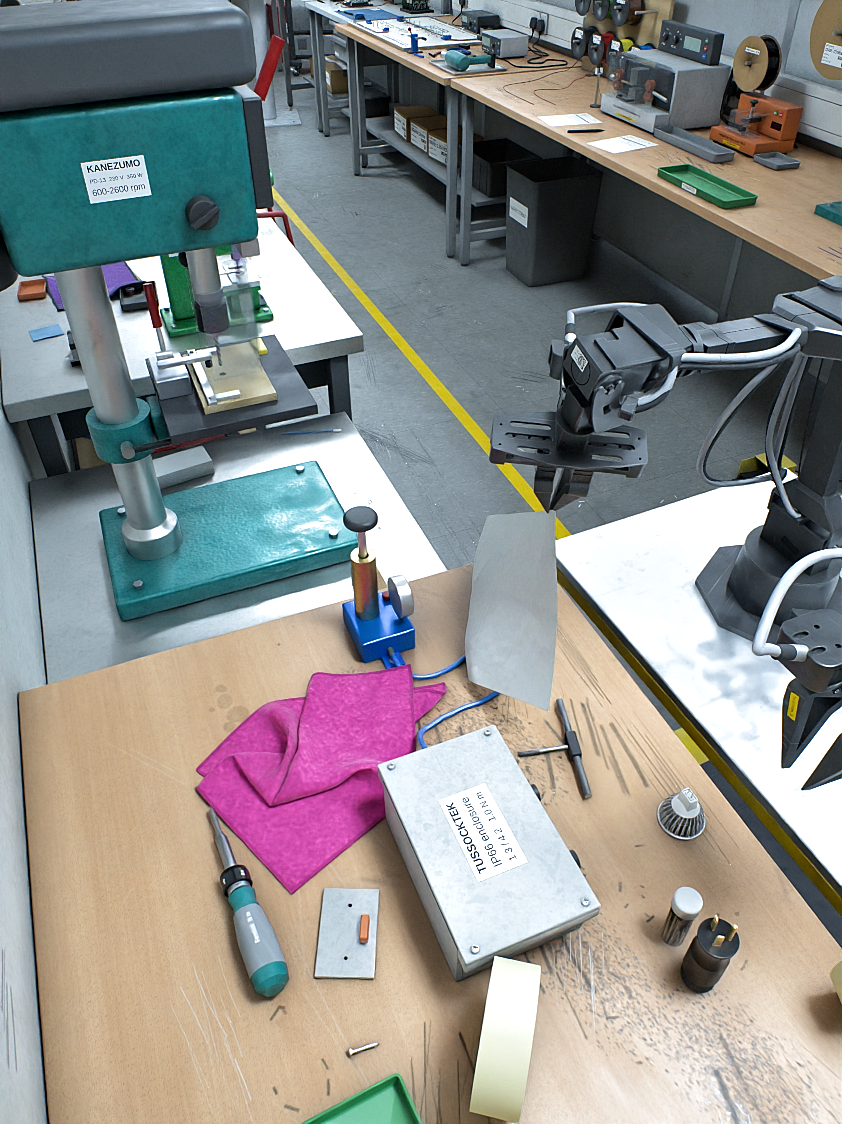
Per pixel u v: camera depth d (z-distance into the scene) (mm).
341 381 1760
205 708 973
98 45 843
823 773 622
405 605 990
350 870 821
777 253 2184
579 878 732
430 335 3628
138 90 886
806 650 535
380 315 3779
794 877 1415
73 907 792
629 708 970
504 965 654
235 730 945
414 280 4071
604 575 1168
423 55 4072
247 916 755
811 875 864
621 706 972
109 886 808
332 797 880
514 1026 608
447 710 969
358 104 5195
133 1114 661
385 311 3811
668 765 910
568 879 731
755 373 3369
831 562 1063
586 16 3800
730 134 2812
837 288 836
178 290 1664
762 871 816
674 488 2785
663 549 1209
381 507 1501
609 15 3466
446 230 4208
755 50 2719
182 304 1685
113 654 1237
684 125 2988
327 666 1021
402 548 1416
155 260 1988
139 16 854
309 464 1534
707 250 3522
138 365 1596
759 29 2950
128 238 987
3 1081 594
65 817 865
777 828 896
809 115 2793
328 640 1054
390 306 3851
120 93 882
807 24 2758
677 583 1155
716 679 1024
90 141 908
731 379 3332
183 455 1576
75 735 944
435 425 3083
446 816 779
